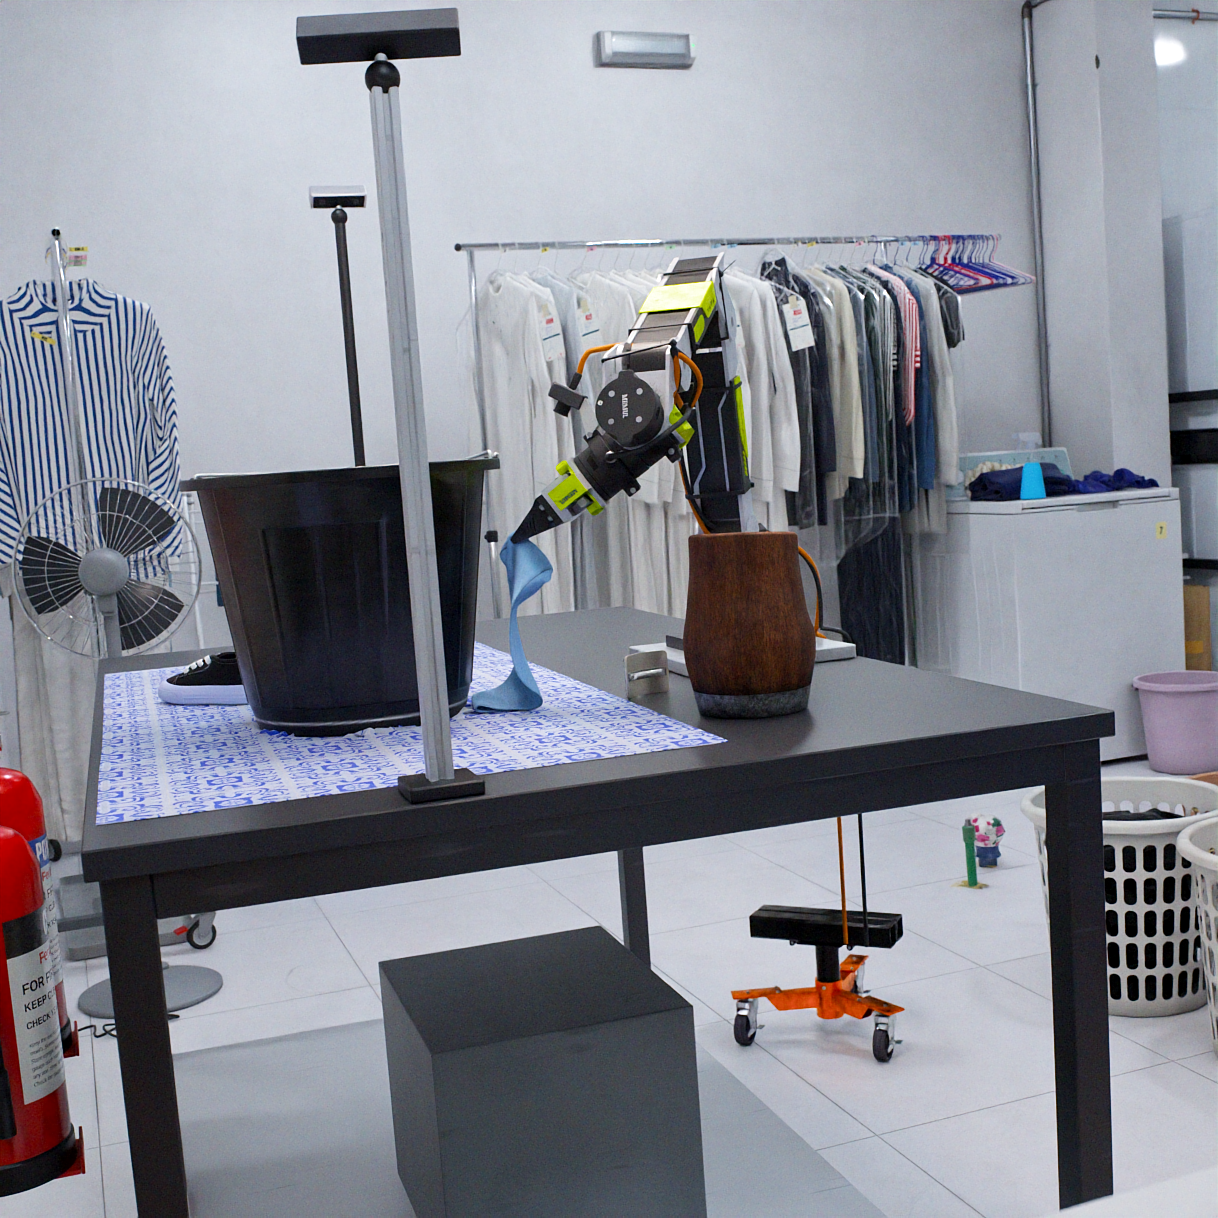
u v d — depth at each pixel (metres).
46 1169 1.625
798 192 5.733
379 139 1.166
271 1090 2.336
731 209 5.645
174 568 3.987
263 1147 2.134
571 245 4.955
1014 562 5.014
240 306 5.068
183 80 4.951
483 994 1.840
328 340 5.176
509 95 5.326
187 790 1.308
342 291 2.472
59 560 3.440
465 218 5.306
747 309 5.002
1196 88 6.312
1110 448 5.820
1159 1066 2.738
